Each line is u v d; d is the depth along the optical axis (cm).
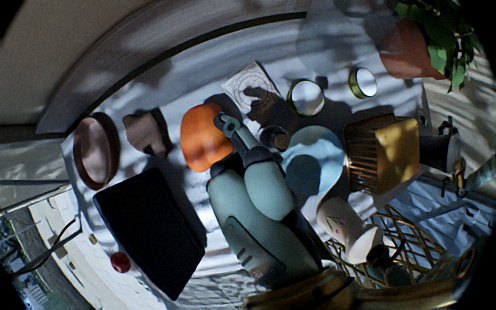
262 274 5.9
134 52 18.9
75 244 137.9
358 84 20.4
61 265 166.7
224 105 24.3
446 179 29.1
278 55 23.1
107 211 13.7
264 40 22.8
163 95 24.3
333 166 24.0
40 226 151.6
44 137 18.2
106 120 25.0
